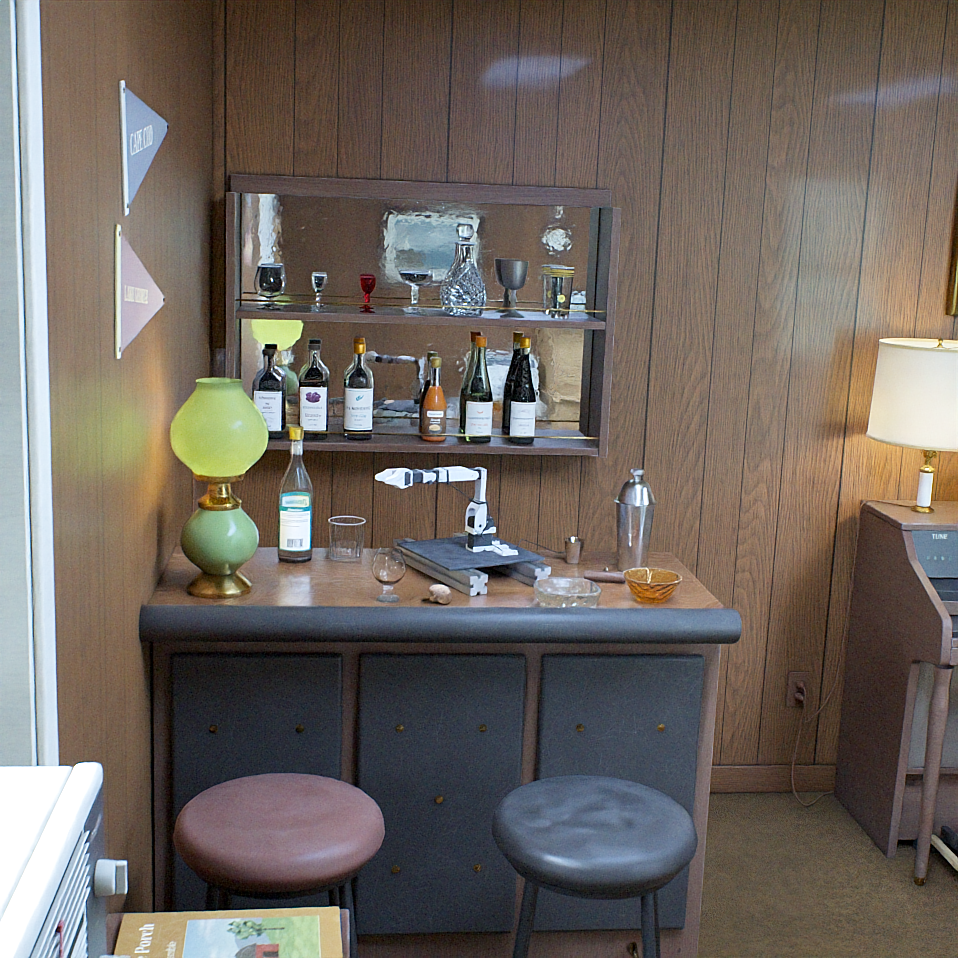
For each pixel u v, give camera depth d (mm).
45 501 1541
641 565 2878
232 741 2584
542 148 3728
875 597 3889
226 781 2599
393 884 2679
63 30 1664
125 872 1384
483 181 3729
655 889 2209
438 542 2883
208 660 2547
